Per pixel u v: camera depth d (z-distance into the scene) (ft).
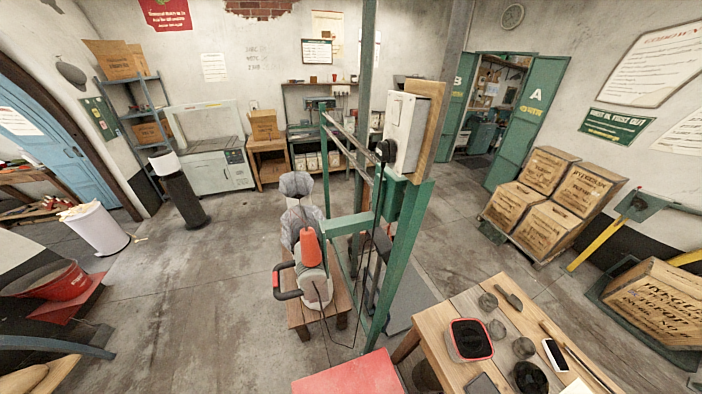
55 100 4.106
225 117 8.399
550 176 6.003
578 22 4.906
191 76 6.967
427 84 0.887
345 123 8.600
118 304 4.211
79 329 3.358
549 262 5.986
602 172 4.789
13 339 2.242
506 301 2.454
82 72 4.336
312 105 8.041
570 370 1.687
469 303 2.456
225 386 3.223
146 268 5.246
